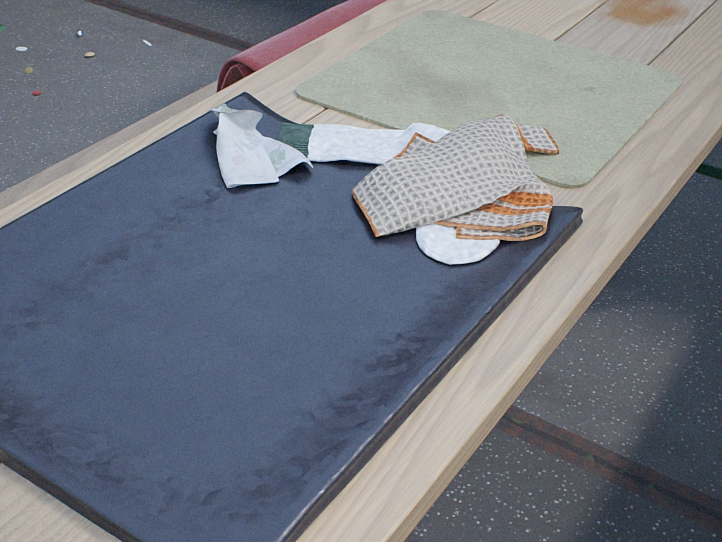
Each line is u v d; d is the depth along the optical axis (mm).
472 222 865
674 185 959
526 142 988
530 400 1799
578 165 969
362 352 738
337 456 632
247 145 973
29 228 841
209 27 3185
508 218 869
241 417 678
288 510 595
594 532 1557
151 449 652
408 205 864
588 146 1001
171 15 3261
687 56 1201
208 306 777
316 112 1059
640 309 2027
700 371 1875
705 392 1827
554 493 1620
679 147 1012
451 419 684
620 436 1730
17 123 2622
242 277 809
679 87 1128
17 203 897
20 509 611
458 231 859
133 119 2656
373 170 904
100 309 770
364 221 882
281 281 806
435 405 695
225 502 608
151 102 2741
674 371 1873
